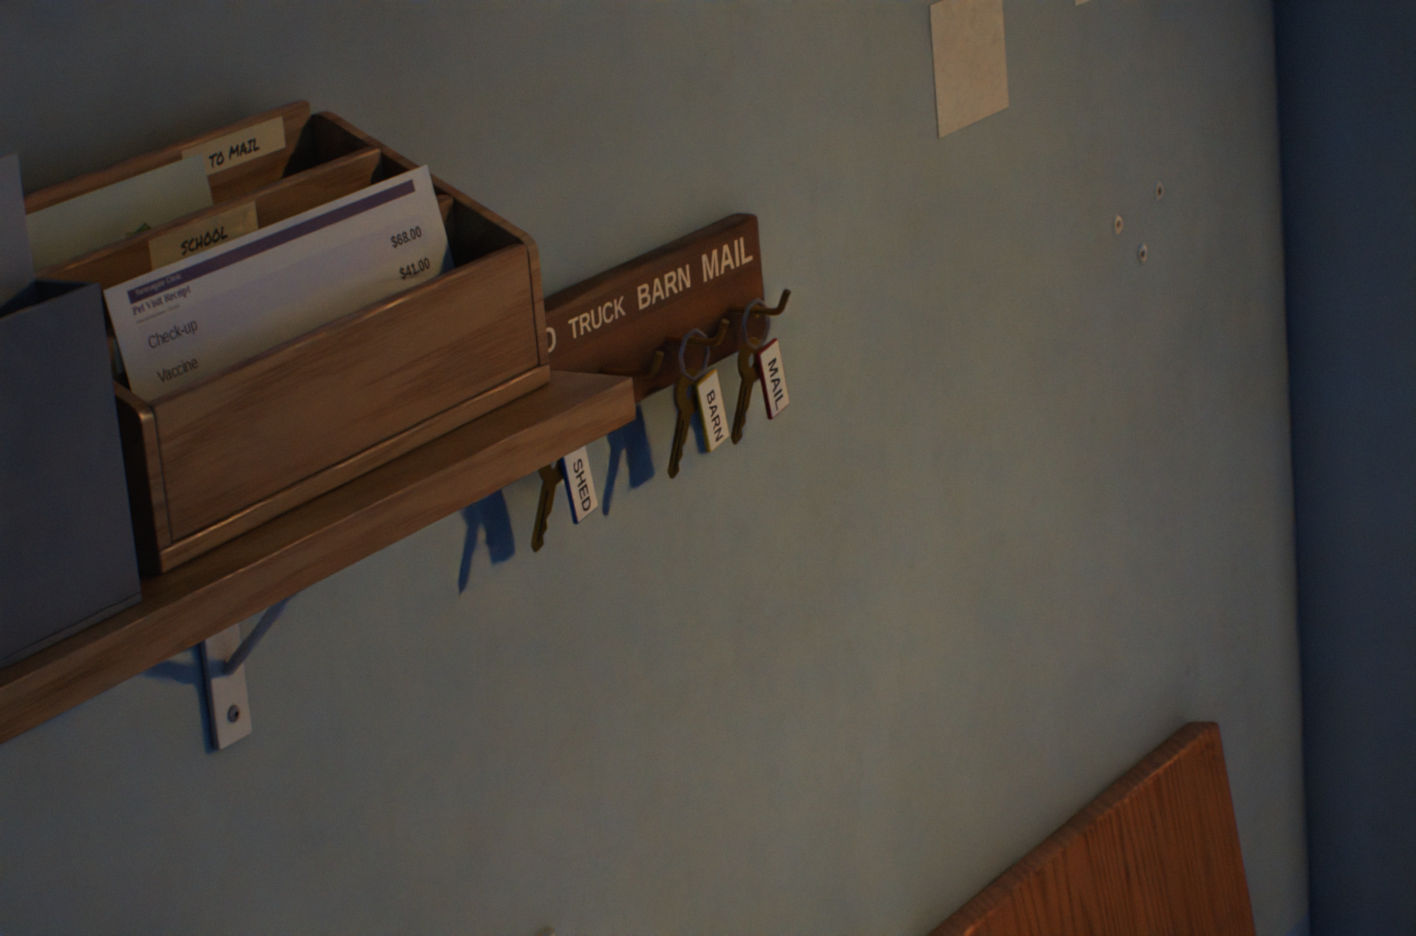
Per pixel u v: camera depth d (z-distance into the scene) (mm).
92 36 1533
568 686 1883
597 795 1915
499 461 1517
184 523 1387
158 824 1615
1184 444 2502
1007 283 2258
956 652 2243
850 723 2138
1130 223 2400
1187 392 2498
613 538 1907
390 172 1599
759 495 2028
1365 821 2725
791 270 2036
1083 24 2317
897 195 2131
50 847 1555
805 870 2108
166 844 1620
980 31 2199
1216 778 2524
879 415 2136
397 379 1498
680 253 1908
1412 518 2632
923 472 2187
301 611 1689
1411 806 2701
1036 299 2294
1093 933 2366
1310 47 2566
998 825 2312
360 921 1748
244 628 1654
